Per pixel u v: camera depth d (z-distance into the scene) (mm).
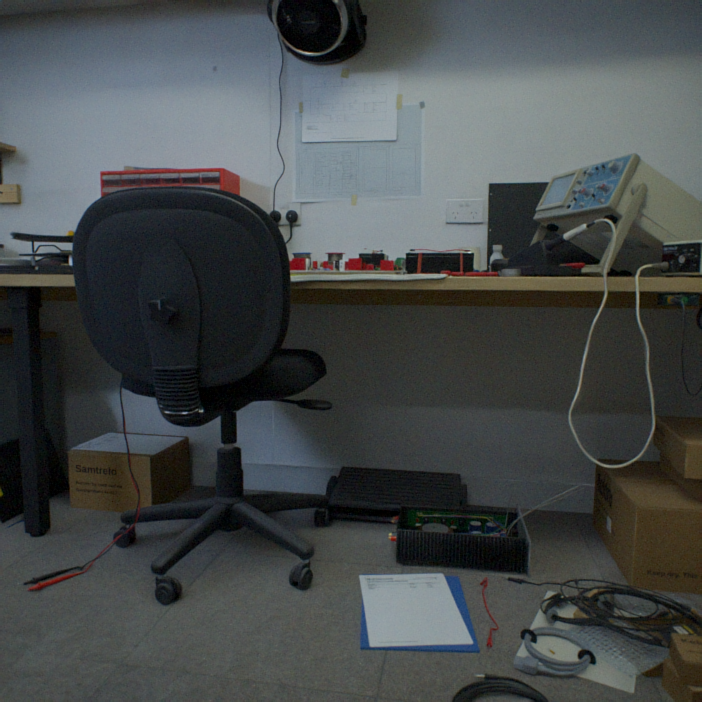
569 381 1925
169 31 2025
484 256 1927
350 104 1945
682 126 1783
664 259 1398
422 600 1404
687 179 1797
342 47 1904
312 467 2105
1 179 2198
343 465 2094
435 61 1885
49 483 2074
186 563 1592
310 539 1744
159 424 2202
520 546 1542
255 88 1996
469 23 1855
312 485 2110
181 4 2007
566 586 1484
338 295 2006
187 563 1592
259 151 2018
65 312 2217
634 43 1780
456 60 1874
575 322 1901
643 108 1796
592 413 1924
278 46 1966
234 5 1976
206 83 2023
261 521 1551
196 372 1301
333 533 1786
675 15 1752
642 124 1801
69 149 2139
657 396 1883
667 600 1305
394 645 1231
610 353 1893
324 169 1984
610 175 1419
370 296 1987
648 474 1684
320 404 1589
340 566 1581
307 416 2096
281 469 2124
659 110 1789
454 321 1968
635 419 1903
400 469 2059
